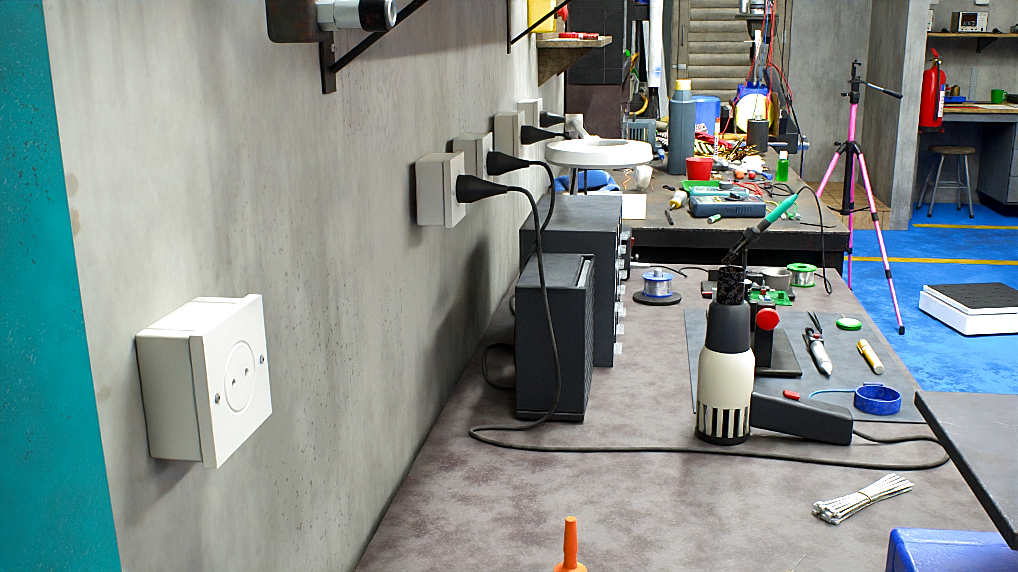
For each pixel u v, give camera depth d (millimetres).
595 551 966
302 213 797
